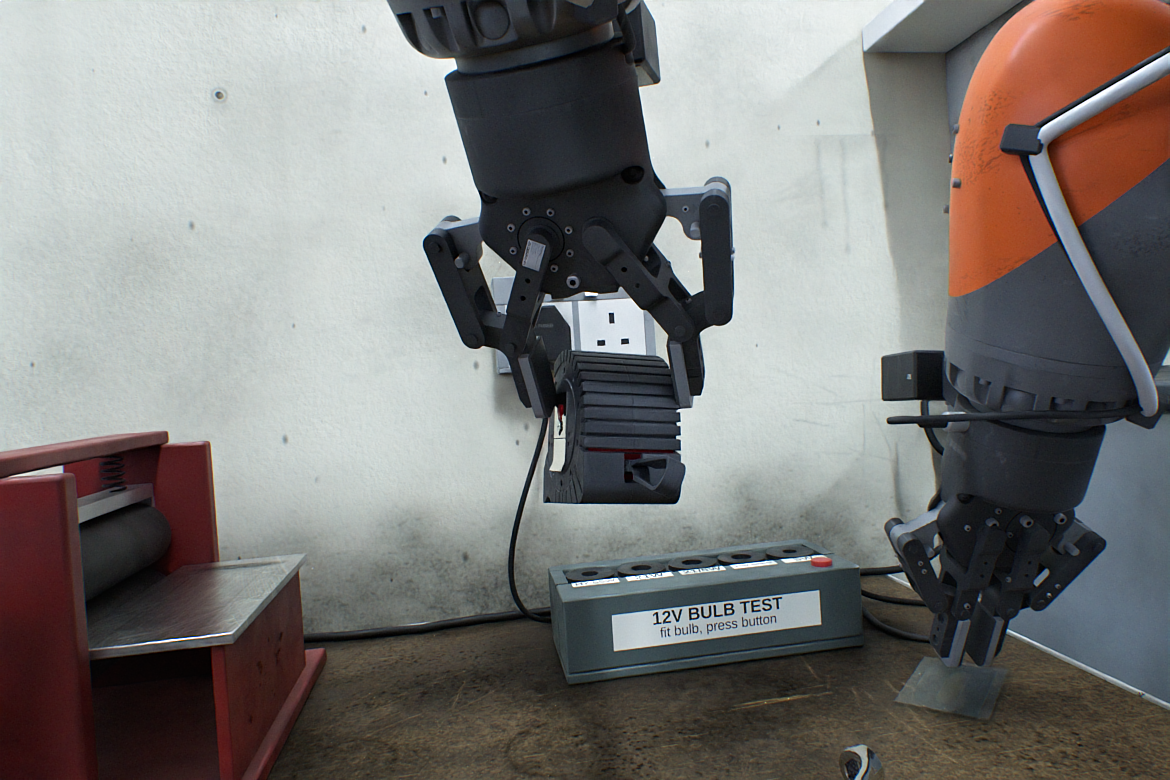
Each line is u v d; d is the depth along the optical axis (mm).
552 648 616
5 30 643
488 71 276
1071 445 393
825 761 417
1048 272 353
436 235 336
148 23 662
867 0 774
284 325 682
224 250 673
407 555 701
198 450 573
